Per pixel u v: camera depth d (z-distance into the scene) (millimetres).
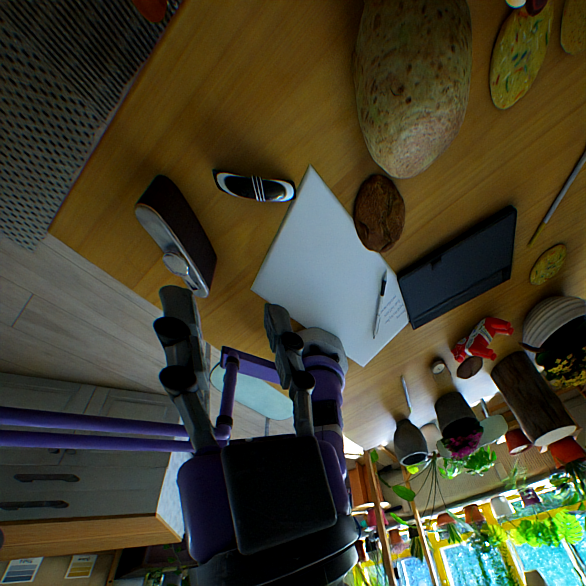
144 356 1200
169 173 300
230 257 384
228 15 227
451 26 199
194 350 107
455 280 476
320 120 289
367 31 211
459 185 367
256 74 256
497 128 325
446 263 445
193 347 107
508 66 278
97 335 1073
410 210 381
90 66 568
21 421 227
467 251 435
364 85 232
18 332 1000
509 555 2407
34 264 837
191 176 305
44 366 1139
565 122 334
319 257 408
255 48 244
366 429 920
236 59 246
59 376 1196
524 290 547
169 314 106
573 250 492
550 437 641
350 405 773
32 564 1346
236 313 459
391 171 291
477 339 587
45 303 936
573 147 358
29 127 617
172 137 278
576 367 531
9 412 222
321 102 279
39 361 1115
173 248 285
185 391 101
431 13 194
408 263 447
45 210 737
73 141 647
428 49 203
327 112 286
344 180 337
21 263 828
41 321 984
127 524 1140
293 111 280
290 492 77
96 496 1065
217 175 300
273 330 130
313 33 243
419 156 265
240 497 70
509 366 712
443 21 196
